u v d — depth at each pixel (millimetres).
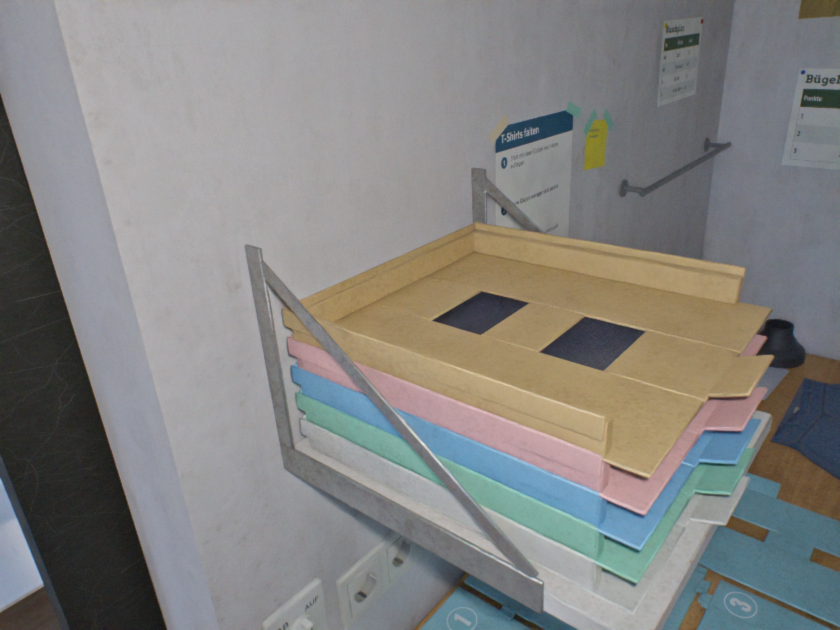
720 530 1056
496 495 491
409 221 735
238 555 644
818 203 1474
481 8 750
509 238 758
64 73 437
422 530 539
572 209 1046
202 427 575
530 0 823
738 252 1625
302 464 629
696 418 503
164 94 482
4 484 650
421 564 925
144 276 501
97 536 706
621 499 425
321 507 726
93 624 727
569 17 907
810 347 1595
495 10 771
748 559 998
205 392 570
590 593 471
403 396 520
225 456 603
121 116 461
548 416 429
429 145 732
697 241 1627
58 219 536
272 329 578
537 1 836
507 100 833
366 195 671
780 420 1337
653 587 472
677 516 491
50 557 670
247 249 557
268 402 630
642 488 434
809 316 1572
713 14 1353
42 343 617
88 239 511
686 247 1567
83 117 442
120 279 498
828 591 936
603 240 1171
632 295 652
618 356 559
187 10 481
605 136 1064
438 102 728
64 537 677
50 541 666
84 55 433
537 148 903
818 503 1112
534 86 876
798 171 1477
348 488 590
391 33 648
